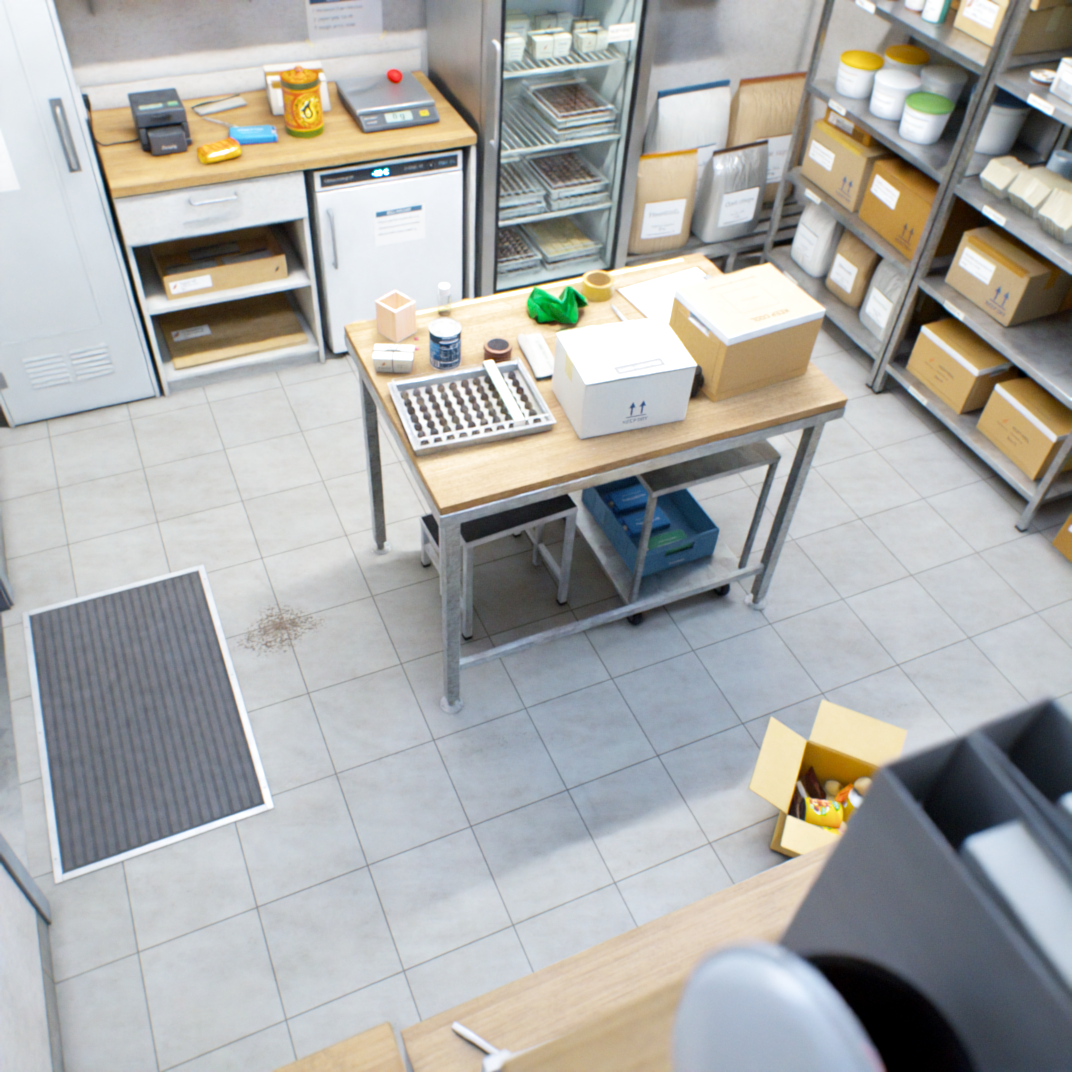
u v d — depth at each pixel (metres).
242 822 2.743
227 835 2.714
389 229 3.863
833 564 3.526
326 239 3.783
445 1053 1.680
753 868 2.724
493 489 2.400
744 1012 0.540
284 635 3.191
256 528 3.508
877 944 0.762
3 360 3.604
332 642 3.181
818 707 3.101
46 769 2.817
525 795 2.842
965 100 4.011
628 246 4.590
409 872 2.668
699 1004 0.574
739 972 0.554
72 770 2.821
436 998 2.449
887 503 3.758
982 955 0.647
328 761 2.886
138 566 3.360
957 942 0.668
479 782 2.863
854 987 0.677
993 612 3.408
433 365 2.715
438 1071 1.660
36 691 2.994
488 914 2.600
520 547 3.508
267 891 2.613
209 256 3.942
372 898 2.614
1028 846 0.671
